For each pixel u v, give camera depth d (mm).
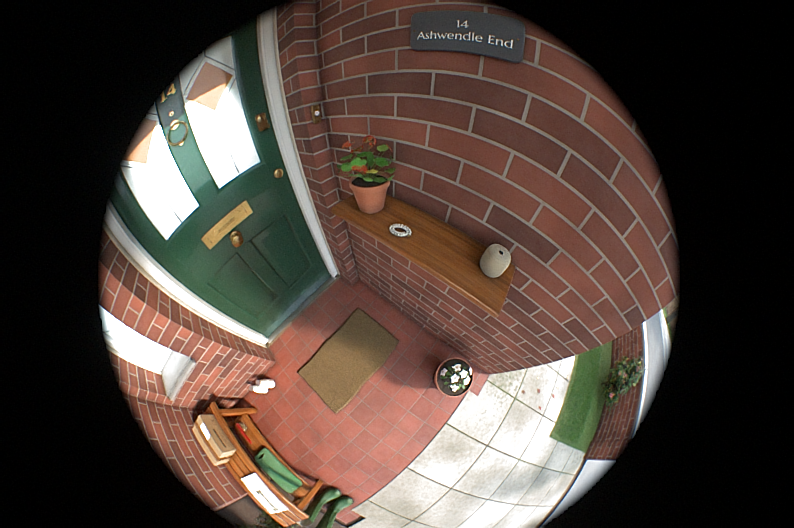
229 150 419
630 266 135
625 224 118
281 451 726
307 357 1187
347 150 580
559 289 368
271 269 1010
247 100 309
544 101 123
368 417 967
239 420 703
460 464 716
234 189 547
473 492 526
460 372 926
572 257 289
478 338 882
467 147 326
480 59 128
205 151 322
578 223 233
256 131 456
